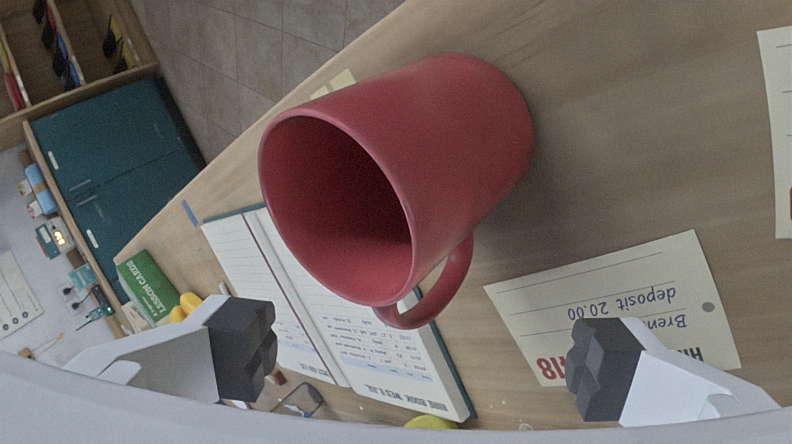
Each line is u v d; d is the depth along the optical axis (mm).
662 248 179
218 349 81
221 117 2193
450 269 235
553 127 190
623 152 173
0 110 2031
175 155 2369
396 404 383
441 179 142
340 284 183
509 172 181
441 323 307
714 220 158
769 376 164
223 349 81
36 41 2214
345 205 211
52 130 1917
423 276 151
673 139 156
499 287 256
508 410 306
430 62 183
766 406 52
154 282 761
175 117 2468
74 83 2145
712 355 182
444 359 319
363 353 374
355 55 243
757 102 128
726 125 140
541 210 214
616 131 171
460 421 330
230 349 81
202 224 516
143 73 2386
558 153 194
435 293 226
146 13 2253
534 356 263
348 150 214
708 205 157
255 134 346
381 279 182
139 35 2347
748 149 137
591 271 210
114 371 60
